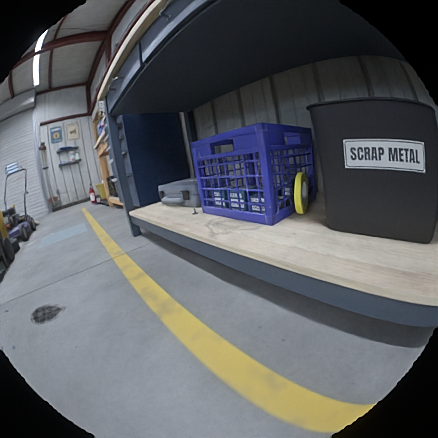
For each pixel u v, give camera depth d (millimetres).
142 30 419
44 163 3519
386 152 269
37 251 1121
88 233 1371
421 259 215
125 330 416
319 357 270
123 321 449
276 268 371
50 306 503
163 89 742
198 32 368
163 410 215
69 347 341
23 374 154
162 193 1034
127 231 1252
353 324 312
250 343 346
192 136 1293
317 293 310
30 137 3098
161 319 450
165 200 979
